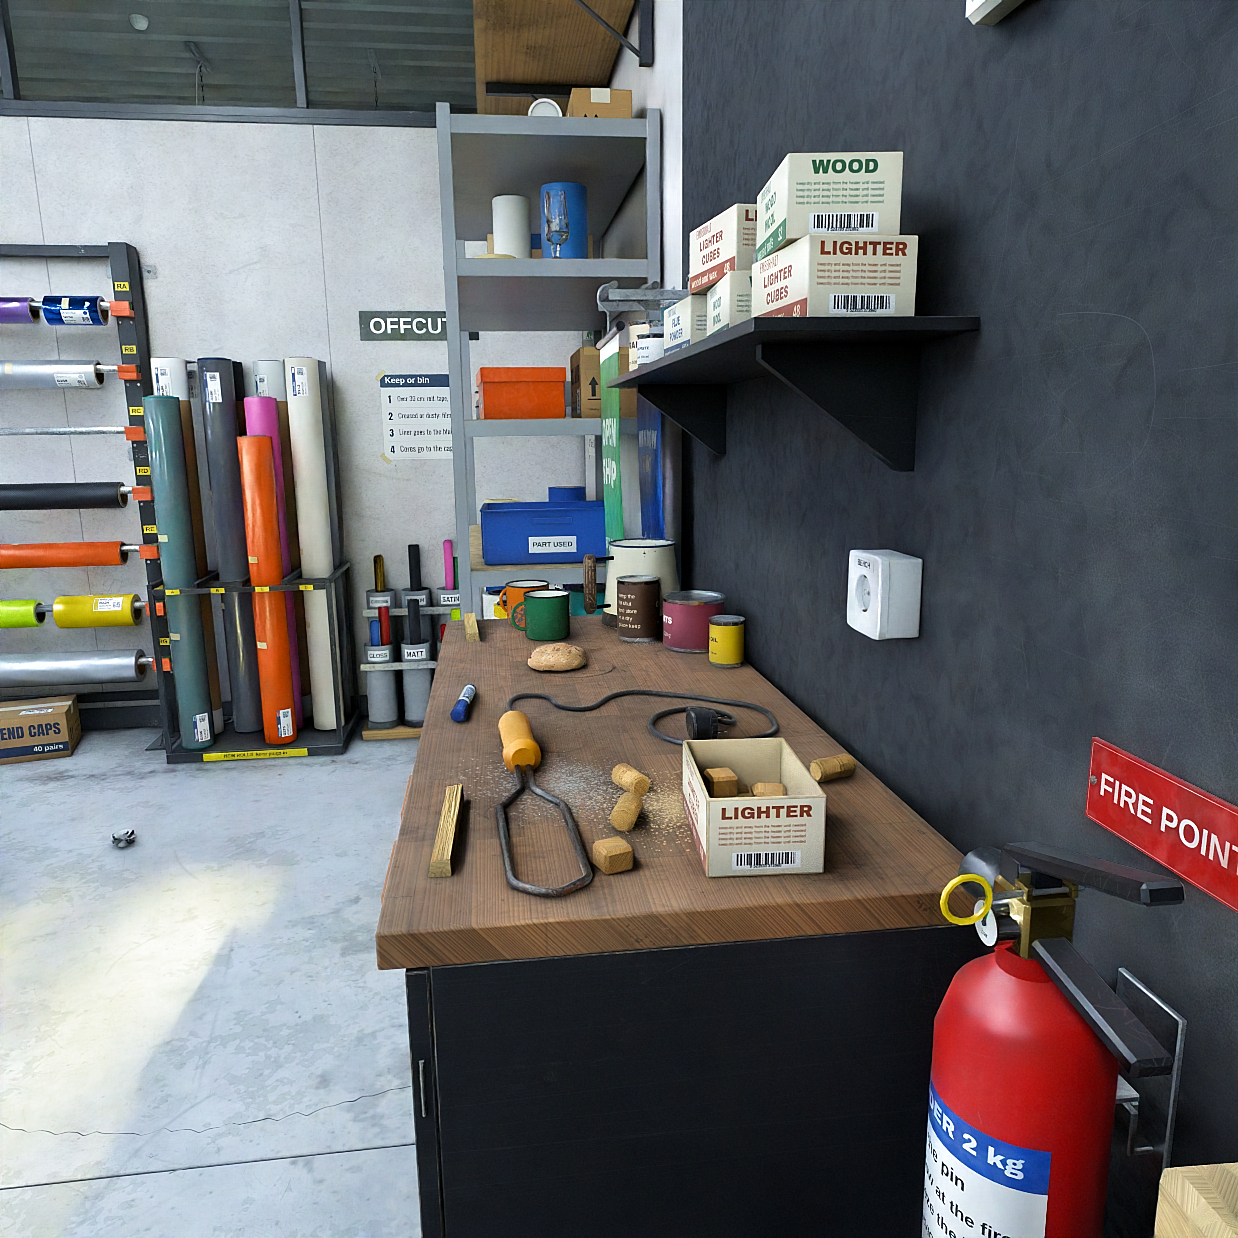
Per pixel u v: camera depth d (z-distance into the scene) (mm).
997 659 790
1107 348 635
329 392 3975
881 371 906
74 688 4088
